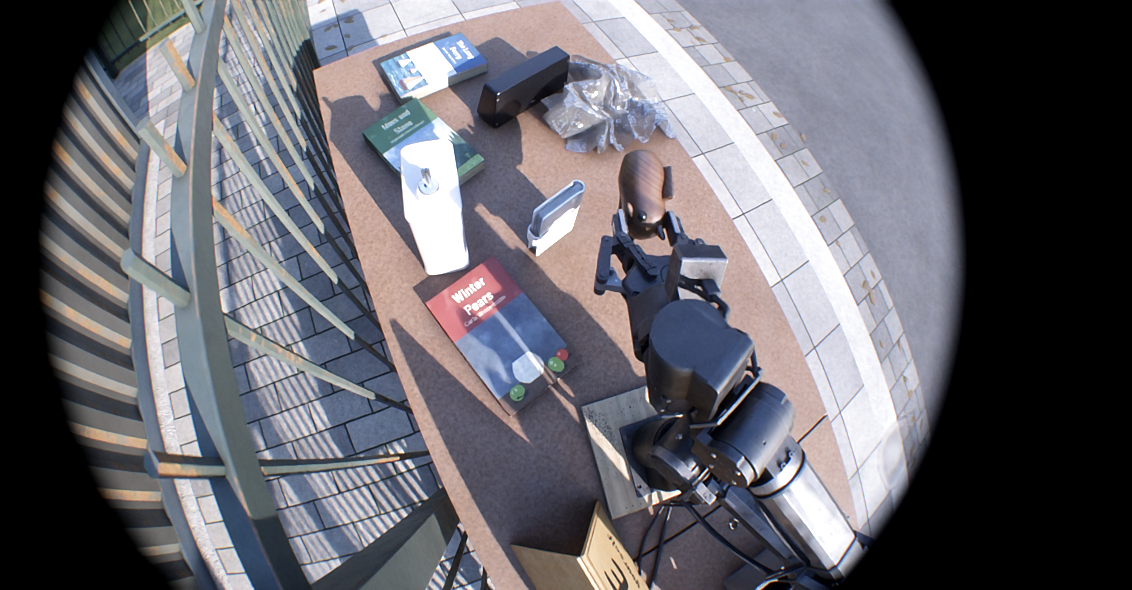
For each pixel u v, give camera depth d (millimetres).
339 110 728
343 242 1438
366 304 1353
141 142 1542
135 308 1244
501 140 700
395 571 292
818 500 247
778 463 255
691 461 361
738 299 597
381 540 402
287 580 168
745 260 623
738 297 598
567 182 670
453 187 477
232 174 1556
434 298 573
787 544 273
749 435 263
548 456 512
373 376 1263
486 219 641
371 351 816
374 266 609
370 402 1231
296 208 1490
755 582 362
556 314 586
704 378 254
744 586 371
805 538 239
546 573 386
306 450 1158
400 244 623
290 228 560
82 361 801
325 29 1922
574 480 499
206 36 336
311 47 1414
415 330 574
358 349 1295
